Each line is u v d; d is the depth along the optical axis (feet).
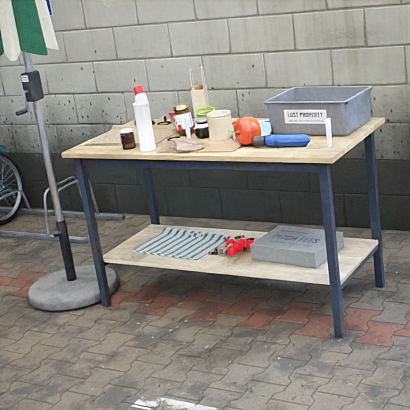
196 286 14.100
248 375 11.126
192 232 14.052
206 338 12.283
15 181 19.671
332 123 11.634
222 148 11.849
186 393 10.918
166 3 16.017
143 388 11.183
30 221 18.734
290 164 11.208
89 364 12.027
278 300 13.154
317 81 15.013
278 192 16.223
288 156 11.051
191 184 17.194
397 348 11.257
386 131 14.685
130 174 17.890
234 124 13.089
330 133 11.147
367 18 14.165
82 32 17.241
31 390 11.550
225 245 13.457
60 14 17.368
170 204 17.607
